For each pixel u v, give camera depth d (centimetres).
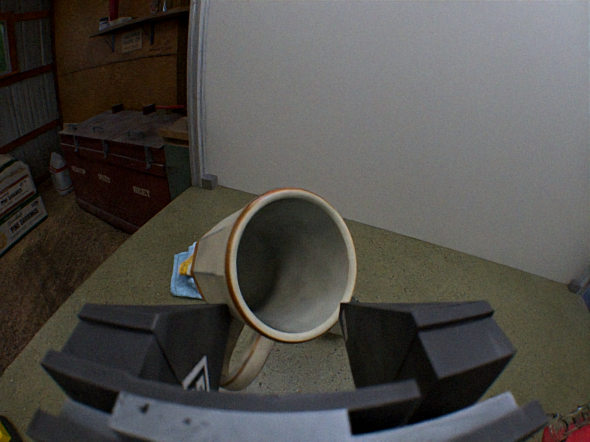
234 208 77.2
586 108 35.5
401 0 42.1
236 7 52.9
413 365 5.6
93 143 137.4
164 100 168.6
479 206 62.6
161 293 50.6
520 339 46.2
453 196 64.1
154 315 5.7
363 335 10.0
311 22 51.5
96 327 5.1
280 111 67.0
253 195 83.7
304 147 70.7
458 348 5.0
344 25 49.8
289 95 63.9
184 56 145.1
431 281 61.3
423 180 64.9
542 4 28.1
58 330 36.8
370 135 63.4
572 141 41.8
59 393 27.2
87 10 135.0
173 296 50.6
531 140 47.6
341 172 71.4
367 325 9.6
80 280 137.5
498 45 39.4
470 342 5.1
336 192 75.1
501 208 60.2
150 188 138.8
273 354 43.9
